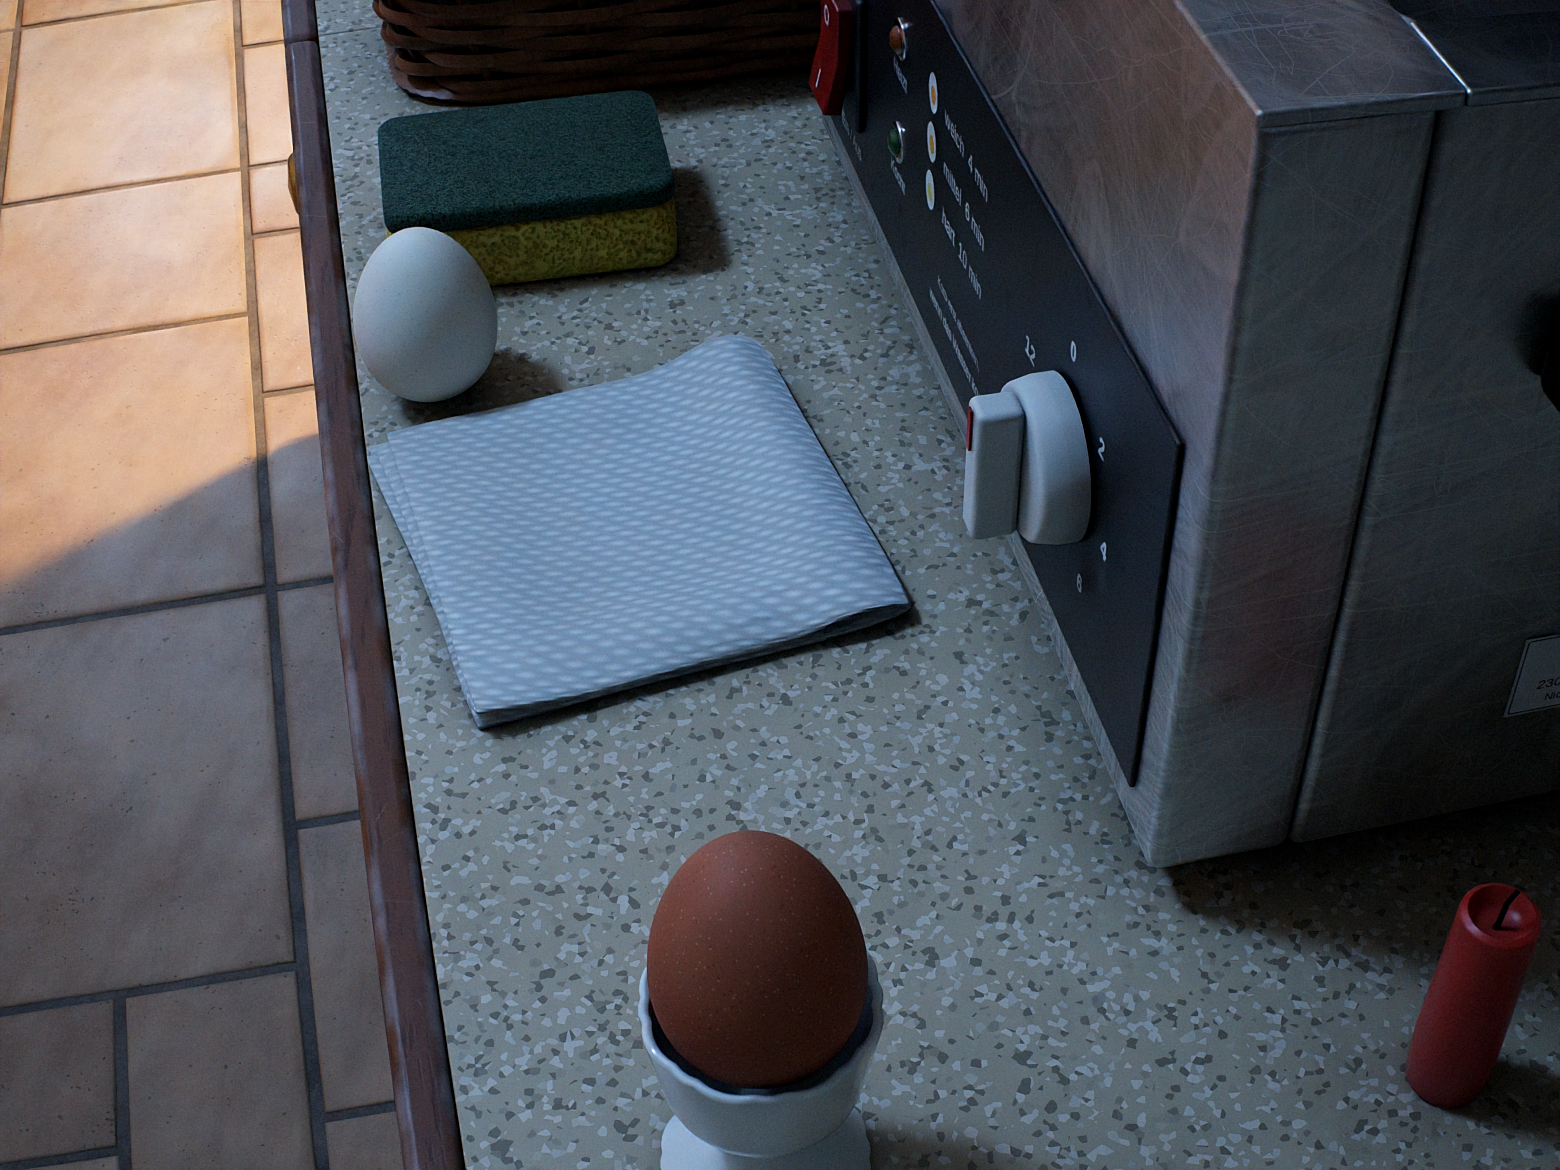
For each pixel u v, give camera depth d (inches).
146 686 73.45
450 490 25.61
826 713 23.44
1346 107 15.47
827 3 27.31
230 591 76.81
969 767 22.87
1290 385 17.27
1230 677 19.47
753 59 32.61
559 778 22.82
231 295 89.42
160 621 75.70
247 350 86.74
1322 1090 19.94
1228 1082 20.03
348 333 28.43
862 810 22.47
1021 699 23.56
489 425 26.46
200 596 76.65
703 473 25.82
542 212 28.29
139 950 65.44
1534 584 19.56
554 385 27.49
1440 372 17.53
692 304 28.67
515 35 31.38
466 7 30.92
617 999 20.80
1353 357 17.22
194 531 79.02
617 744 23.15
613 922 21.46
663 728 23.31
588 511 25.44
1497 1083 19.93
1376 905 21.48
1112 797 22.55
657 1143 19.65
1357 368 17.30
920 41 24.41
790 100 32.30
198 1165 60.00
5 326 88.26
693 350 27.12
